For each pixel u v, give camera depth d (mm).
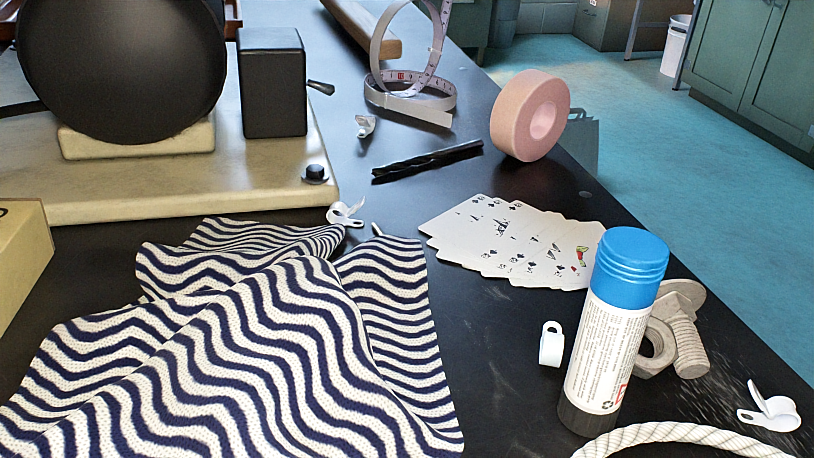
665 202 2364
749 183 2538
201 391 250
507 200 459
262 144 478
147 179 423
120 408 250
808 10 2568
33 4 380
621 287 240
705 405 301
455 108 605
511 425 285
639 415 294
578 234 420
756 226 2251
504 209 444
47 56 383
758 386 314
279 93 468
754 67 2850
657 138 2872
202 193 412
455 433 272
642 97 3323
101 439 237
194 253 338
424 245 403
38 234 354
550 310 355
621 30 3935
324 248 351
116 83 394
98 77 389
